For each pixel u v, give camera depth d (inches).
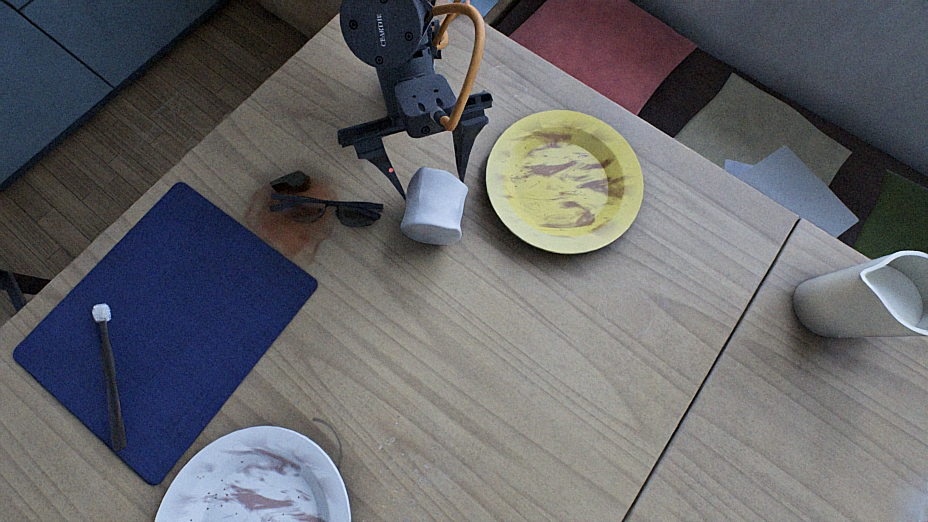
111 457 17.25
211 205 20.37
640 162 21.01
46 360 18.30
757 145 34.21
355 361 18.30
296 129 21.68
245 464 16.93
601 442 17.30
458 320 18.79
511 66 22.73
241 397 17.90
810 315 17.95
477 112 17.01
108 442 17.33
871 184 33.17
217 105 56.33
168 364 18.22
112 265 19.53
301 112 21.98
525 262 19.54
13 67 44.39
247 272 19.39
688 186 20.61
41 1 43.01
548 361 18.25
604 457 17.14
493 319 18.79
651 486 16.82
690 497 16.70
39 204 52.31
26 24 43.15
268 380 18.09
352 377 18.11
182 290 19.16
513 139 20.59
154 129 55.32
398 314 18.88
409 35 12.06
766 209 20.23
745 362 18.18
